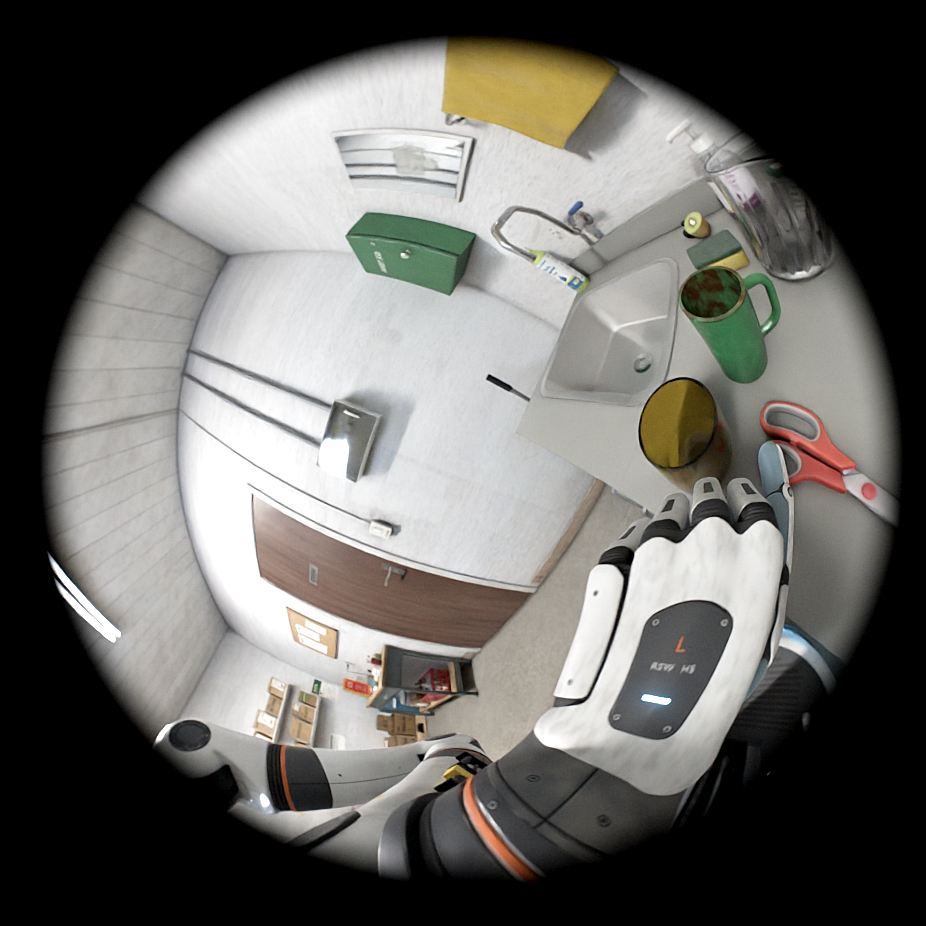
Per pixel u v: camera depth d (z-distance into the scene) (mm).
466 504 1267
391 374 1034
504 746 647
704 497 51
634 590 52
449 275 688
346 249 730
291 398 970
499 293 953
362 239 476
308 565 1248
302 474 1088
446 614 1505
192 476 885
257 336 804
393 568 1320
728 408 118
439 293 949
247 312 721
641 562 56
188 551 910
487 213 395
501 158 151
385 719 1426
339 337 934
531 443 1225
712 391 140
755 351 60
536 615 1382
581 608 1077
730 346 79
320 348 930
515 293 894
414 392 1075
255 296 699
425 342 1015
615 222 239
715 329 80
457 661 1669
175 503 772
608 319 513
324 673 1766
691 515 51
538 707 789
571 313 542
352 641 1524
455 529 1300
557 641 1076
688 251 109
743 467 95
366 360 995
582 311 524
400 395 1069
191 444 827
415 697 1557
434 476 1200
